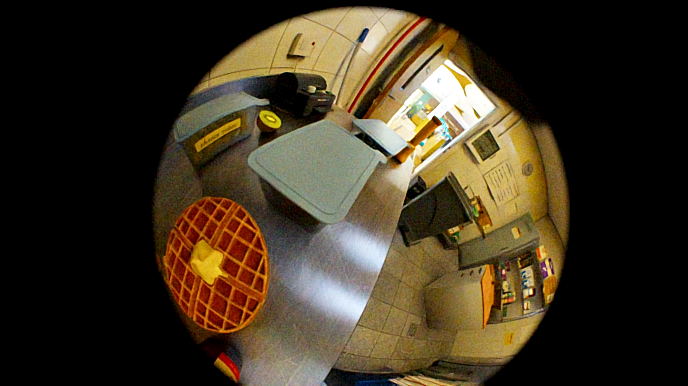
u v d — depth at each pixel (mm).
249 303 88
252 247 114
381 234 244
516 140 718
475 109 2441
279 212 165
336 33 142
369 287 185
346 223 215
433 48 292
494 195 1441
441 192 1013
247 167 157
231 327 58
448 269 1915
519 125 547
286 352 84
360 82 583
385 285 1187
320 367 89
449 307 1034
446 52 371
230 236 105
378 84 751
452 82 2097
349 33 161
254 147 176
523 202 1106
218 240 91
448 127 7024
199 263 56
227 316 61
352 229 216
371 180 299
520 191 1068
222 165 130
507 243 1352
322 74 339
